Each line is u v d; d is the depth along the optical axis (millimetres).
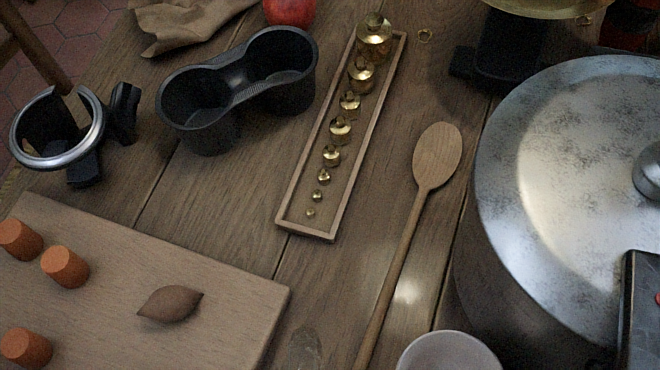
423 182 599
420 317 543
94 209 618
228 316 534
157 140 655
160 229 602
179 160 641
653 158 353
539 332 392
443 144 624
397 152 629
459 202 597
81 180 622
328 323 546
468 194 411
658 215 359
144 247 572
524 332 411
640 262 336
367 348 521
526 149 390
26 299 553
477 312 474
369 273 566
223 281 550
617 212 362
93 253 572
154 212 612
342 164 619
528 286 355
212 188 622
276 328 540
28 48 975
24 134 580
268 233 593
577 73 422
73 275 537
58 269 521
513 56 631
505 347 461
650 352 312
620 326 326
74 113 680
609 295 341
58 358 525
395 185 610
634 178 368
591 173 376
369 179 615
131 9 698
